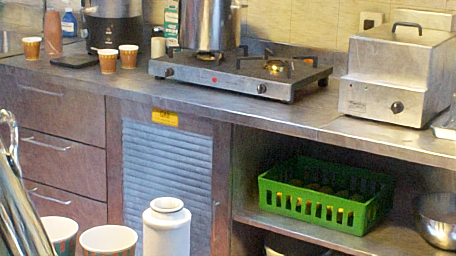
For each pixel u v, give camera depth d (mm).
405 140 2161
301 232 2450
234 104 2463
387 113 2271
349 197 2726
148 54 3146
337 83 2774
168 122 2575
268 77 2519
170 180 2651
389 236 2442
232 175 2514
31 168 3010
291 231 2456
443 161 2058
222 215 2551
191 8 2638
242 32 3059
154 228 1092
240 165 2542
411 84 2250
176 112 2546
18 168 567
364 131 2229
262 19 2995
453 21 2453
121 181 2763
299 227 2485
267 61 2667
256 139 2607
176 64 2659
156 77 2749
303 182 2829
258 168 2662
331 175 2759
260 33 3015
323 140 2240
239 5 2689
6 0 3742
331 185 2768
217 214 2561
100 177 2816
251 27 3031
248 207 2628
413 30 2447
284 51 2955
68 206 2888
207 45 2660
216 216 2565
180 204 1122
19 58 3002
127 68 2893
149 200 2716
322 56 2872
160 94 2552
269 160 2726
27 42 2949
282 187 2533
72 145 2853
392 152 2131
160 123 2596
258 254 2794
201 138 2521
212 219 2521
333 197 2435
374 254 2317
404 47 2233
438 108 2361
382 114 2280
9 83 2956
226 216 2542
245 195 2615
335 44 2853
